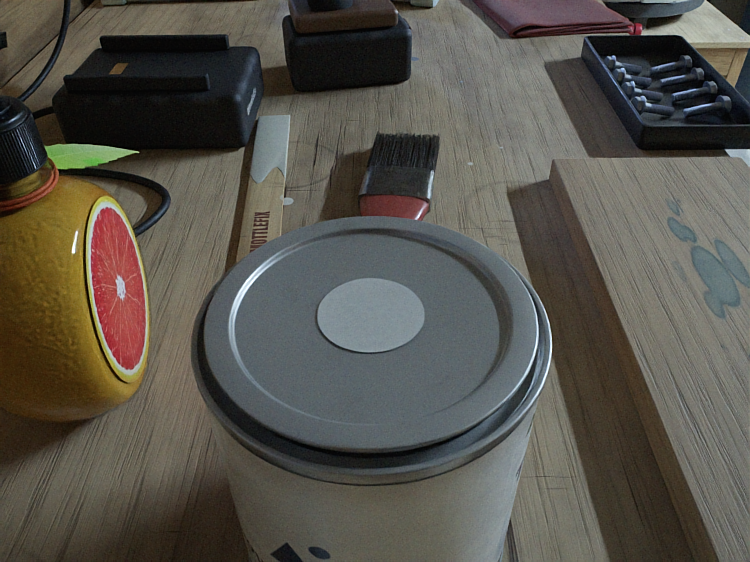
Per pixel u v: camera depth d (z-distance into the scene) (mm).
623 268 377
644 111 551
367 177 463
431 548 185
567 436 309
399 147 497
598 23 724
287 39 587
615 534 272
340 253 217
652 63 646
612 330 353
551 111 573
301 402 169
